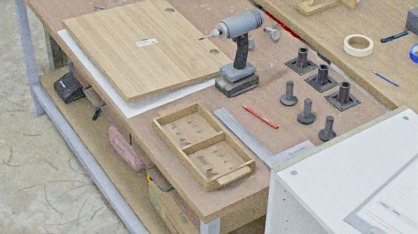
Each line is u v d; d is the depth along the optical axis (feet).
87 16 8.243
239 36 7.088
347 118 7.192
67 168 10.305
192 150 6.756
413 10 8.387
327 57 8.227
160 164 6.711
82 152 9.710
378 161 5.804
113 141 9.584
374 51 8.167
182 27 8.221
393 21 8.641
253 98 7.413
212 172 6.594
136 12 8.399
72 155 10.507
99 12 8.334
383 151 5.892
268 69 7.781
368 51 8.073
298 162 5.792
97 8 8.661
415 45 8.134
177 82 7.379
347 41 8.171
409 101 7.503
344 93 7.279
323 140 6.923
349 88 7.259
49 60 11.841
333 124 7.123
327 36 8.376
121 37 7.952
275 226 6.188
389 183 5.603
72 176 10.187
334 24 8.567
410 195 5.507
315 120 7.166
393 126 6.124
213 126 7.023
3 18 13.223
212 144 6.869
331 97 7.420
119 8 8.440
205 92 7.479
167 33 8.094
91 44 7.795
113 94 7.425
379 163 5.786
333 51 8.154
